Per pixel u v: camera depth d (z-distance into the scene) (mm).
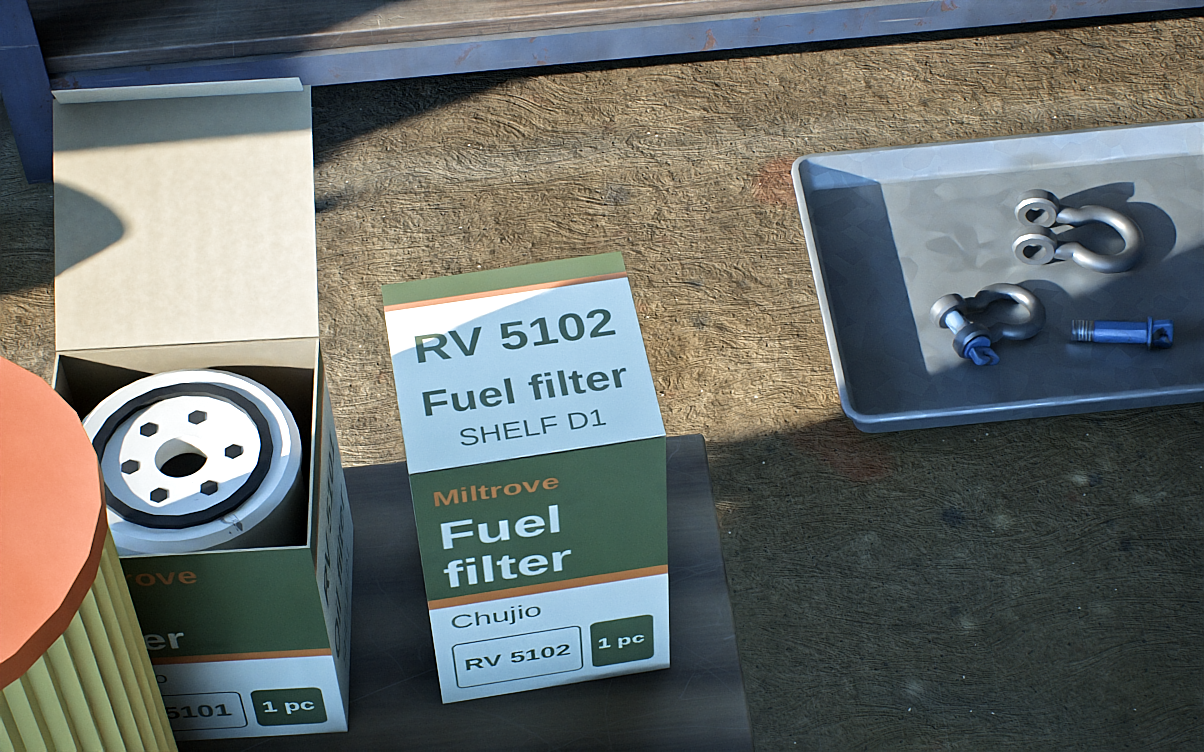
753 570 2166
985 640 2108
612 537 972
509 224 2464
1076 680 2078
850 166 2467
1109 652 2096
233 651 985
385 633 1067
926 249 2416
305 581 950
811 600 2143
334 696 1013
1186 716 2050
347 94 2602
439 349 961
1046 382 2295
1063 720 2052
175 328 1006
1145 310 2352
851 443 2259
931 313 2329
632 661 1041
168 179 1018
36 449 792
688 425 2281
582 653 1031
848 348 2332
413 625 1069
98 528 774
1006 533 2184
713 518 1103
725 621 1065
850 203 2462
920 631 2117
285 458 970
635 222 2460
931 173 2481
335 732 1034
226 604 960
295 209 1015
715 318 2369
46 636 750
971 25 2491
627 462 937
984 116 2546
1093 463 2234
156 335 1005
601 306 973
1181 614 2119
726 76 2601
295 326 1006
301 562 941
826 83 2588
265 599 958
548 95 2590
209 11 2456
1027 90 2570
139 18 2452
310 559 940
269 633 976
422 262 2433
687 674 1047
